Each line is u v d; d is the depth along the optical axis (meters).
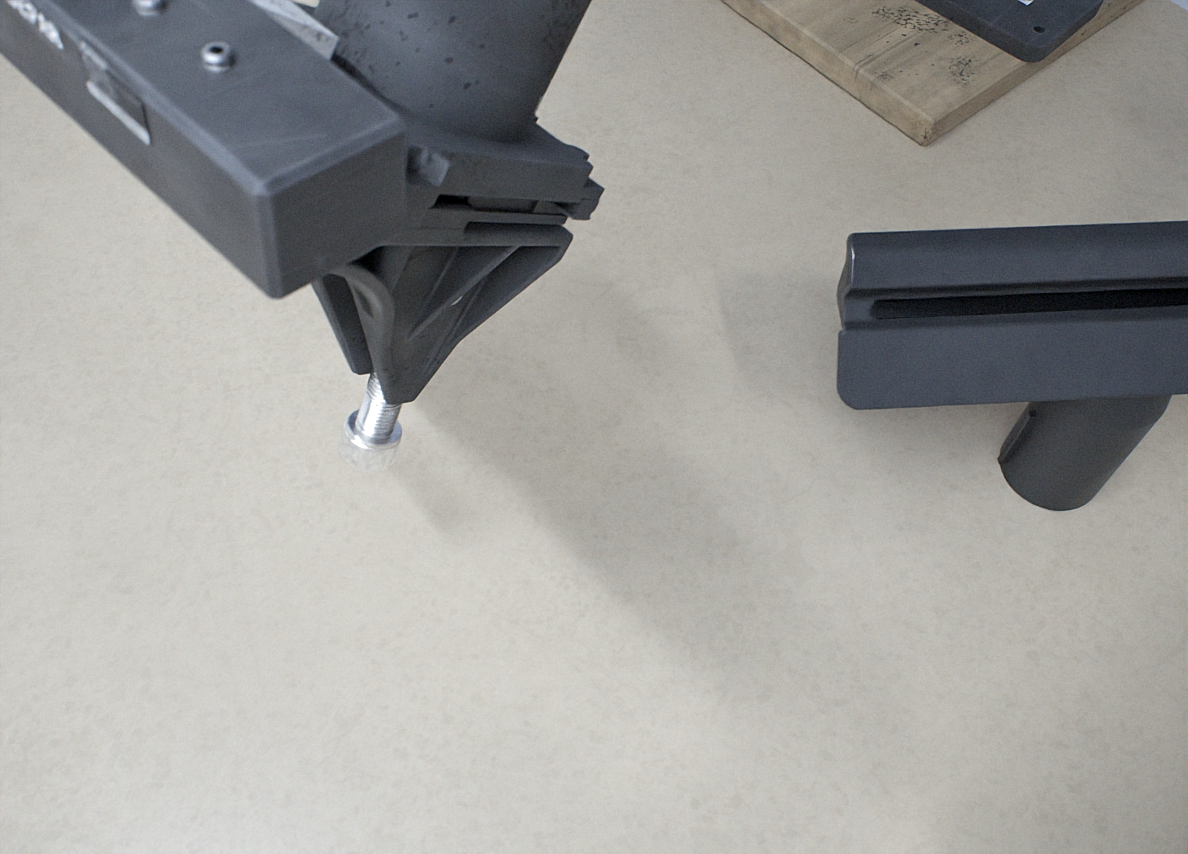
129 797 0.371
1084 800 0.382
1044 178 0.544
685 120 0.557
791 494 0.443
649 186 0.531
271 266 0.179
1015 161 0.550
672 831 0.371
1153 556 0.434
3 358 0.464
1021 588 0.424
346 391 0.461
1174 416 0.470
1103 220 0.530
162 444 0.444
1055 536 0.437
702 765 0.383
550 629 0.408
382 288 0.267
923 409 0.467
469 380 0.467
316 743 0.383
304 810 0.370
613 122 0.554
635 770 0.382
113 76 0.179
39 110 0.544
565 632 0.408
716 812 0.375
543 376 0.469
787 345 0.483
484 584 0.417
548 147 0.283
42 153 0.528
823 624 0.413
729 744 0.388
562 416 0.459
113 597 0.409
